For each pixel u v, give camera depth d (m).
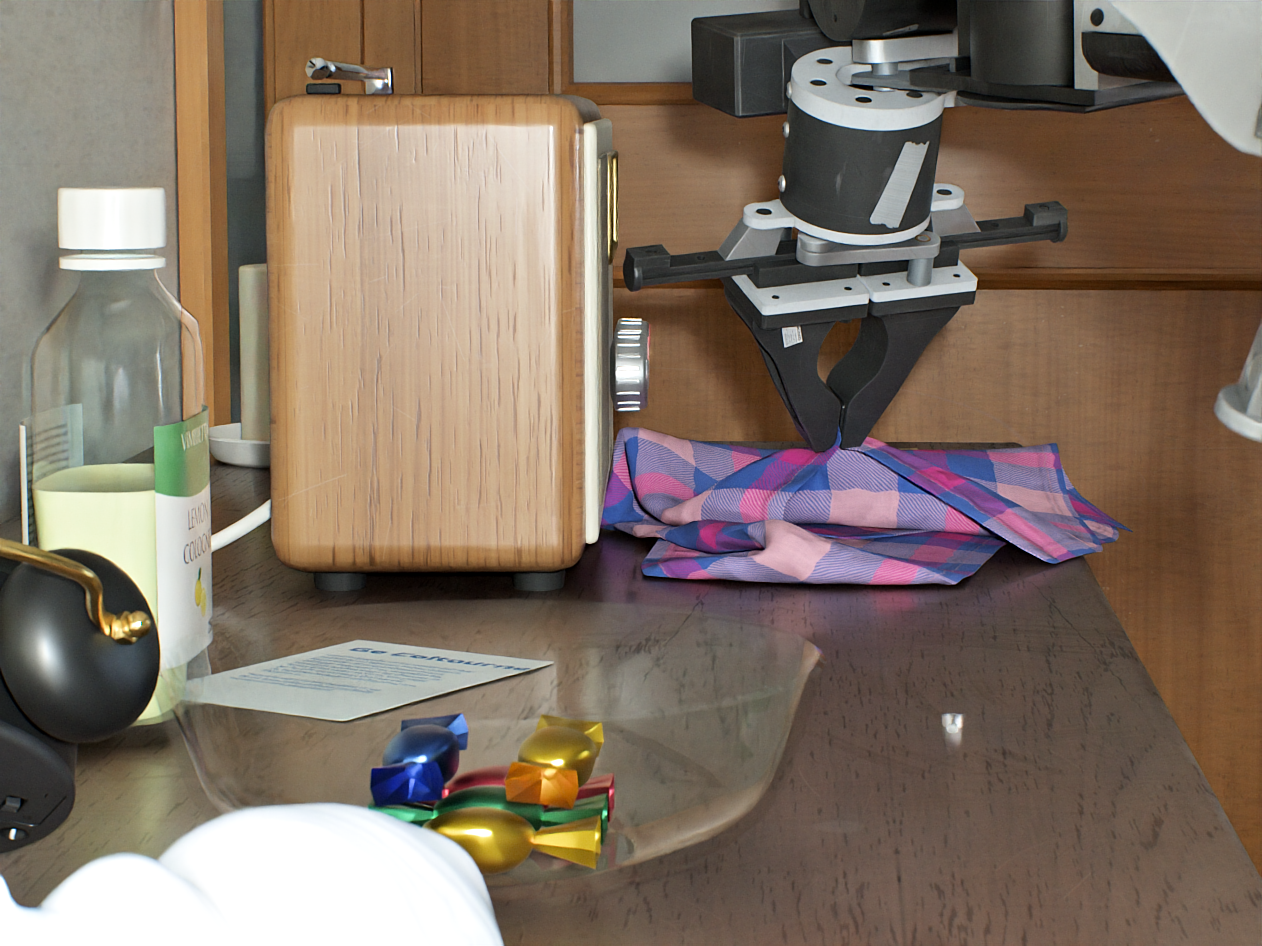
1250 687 2.640
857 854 0.703
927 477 1.163
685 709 0.872
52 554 0.605
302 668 0.933
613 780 0.707
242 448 1.443
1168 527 2.631
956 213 1.141
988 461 1.294
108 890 0.403
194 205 1.716
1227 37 0.411
